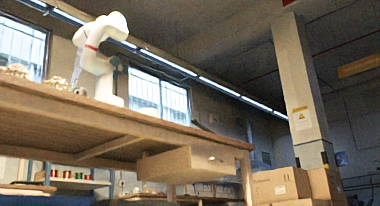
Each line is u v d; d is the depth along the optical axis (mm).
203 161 1893
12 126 1555
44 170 4005
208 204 5599
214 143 2045
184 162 1845
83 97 1372
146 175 2011
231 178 6904
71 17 3875
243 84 7836
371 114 7442
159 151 2175
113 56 5406
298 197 2997
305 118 4282
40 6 3663
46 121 1528
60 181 3663
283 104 8865
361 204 6773
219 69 7053
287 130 8615
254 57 6690
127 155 2209
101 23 1608
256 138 8223
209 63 6780
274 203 3042
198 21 5454
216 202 5500
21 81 1193
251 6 5140
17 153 1822
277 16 4893
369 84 6332
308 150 4161
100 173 4576
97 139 1836
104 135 1780
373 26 5982
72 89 1866
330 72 7587
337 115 7905
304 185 3191
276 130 8812
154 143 1993
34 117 1472
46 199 1338
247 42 6154
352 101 7766
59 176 3891
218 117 7075
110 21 1634
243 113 8100
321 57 6900
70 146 1922
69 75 4666
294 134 4327
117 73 5079
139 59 5854
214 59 6645
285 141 8577
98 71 1653
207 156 1935
